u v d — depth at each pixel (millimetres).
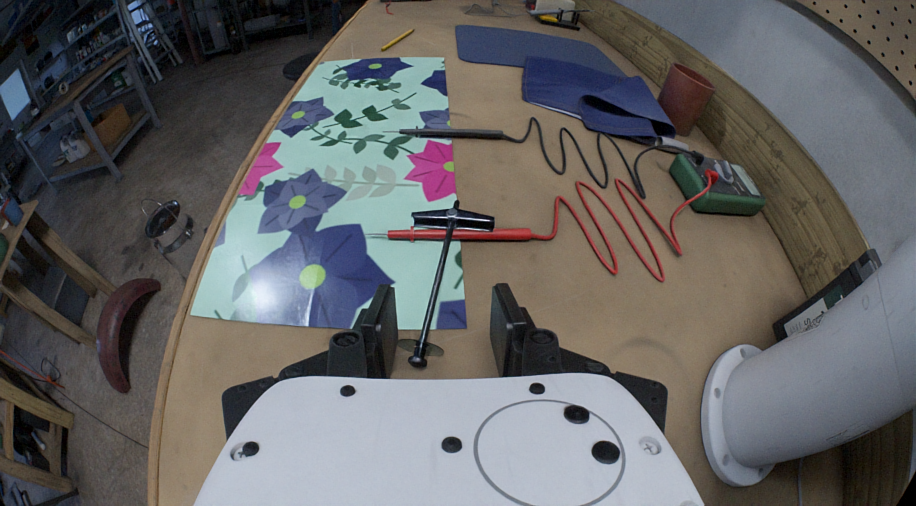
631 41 573
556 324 204
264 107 2033
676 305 215
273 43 3079
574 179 299
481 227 237
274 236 233
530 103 390
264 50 2926
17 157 1497
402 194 269
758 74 278
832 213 178
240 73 2515
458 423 56
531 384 68
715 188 265
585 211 272
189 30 2451
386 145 311
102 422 613
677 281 229
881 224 103
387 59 460
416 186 276
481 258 235
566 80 437
